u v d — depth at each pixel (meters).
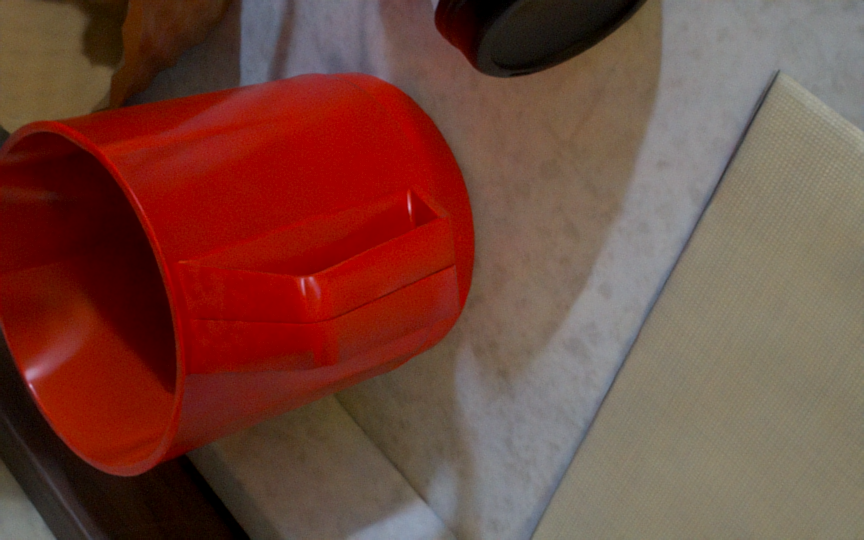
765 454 0.394
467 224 0.452
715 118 0.383
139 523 0.493
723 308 0.392
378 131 0.439
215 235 0.385
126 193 0.377
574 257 0.433
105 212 0.473
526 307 0.454
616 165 0.412
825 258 0.363
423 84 0.463
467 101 0.450
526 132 0.435
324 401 0.536
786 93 0.360
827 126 0.353
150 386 0.468
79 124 0.397
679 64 0.387
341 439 0.524
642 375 0.420
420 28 0.458
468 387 0.484
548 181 0.433
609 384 0.436
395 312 0.382
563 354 0.447
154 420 0.453
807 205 0.362
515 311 0.458
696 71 0.384
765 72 0.368
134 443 0.439
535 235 0.443
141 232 0.486
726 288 0.389
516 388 0.467
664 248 0.407
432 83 0.460
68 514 0.488
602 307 0.430
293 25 0.504
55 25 0.583
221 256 0.382
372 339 0.374
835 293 0.364
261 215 0.397
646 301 0.417
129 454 0.430
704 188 0.391
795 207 0.365
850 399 0.369
